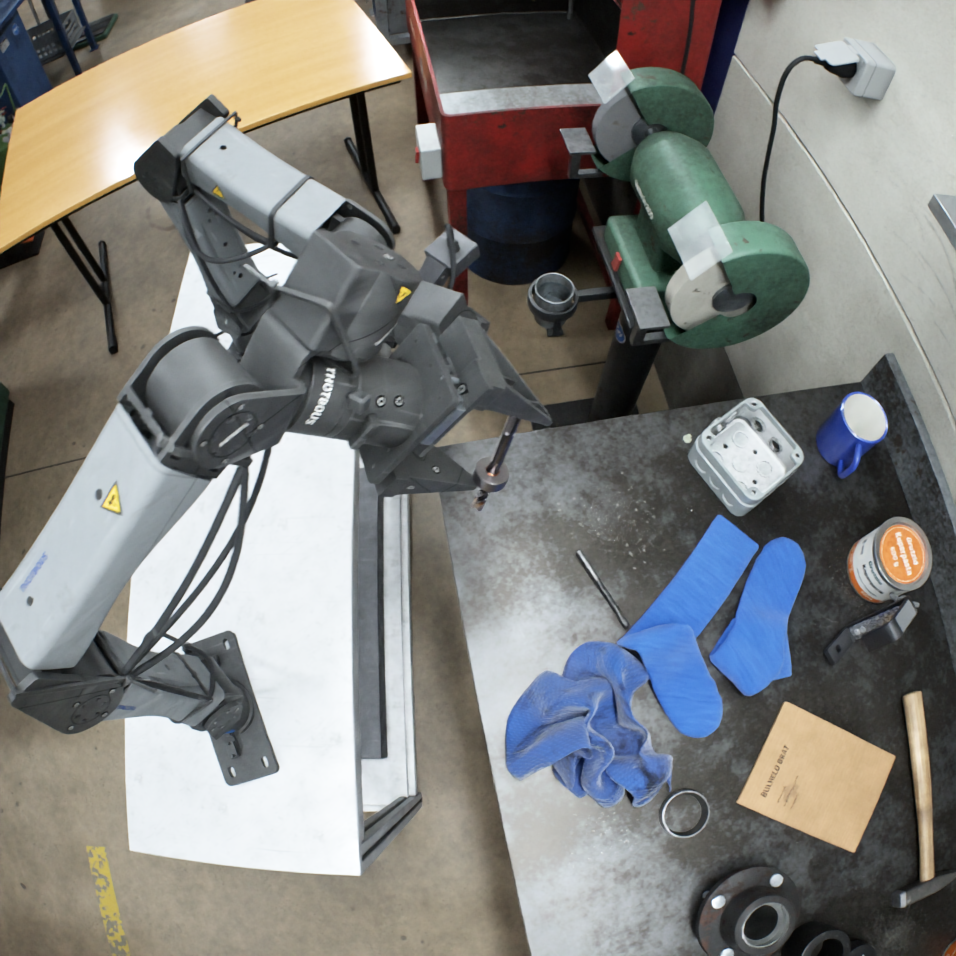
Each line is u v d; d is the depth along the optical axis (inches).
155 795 28.04
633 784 27.63
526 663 31.82
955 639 31.27
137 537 13.26
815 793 28.92
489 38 64.22
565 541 34.14
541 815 29.04
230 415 12.85
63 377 77.98
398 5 92.03
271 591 32.28
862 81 27.70
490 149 50.54
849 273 37.87
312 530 33.52
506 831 28.72
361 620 57.75
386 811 43.42
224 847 27.32
